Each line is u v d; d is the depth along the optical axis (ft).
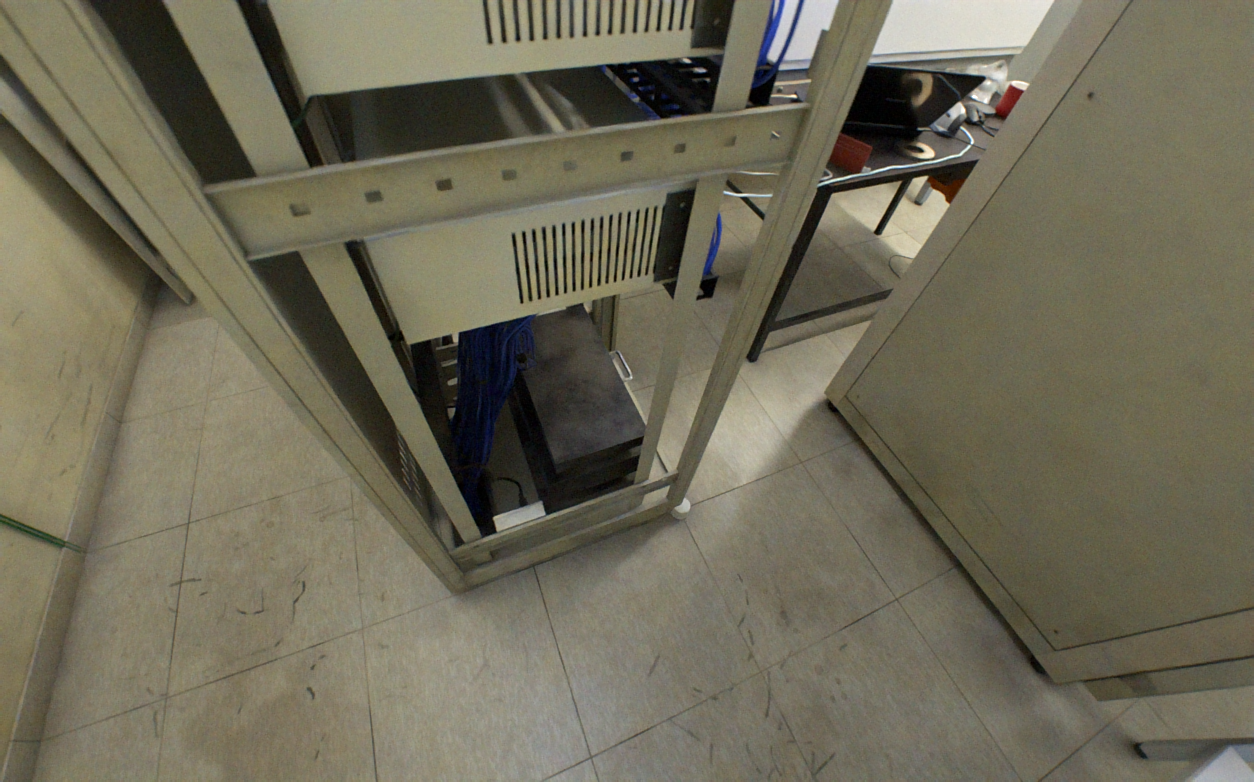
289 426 4.915
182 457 4.623
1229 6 1.977
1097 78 2.482
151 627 3.664
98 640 3.577
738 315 2.388
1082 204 2.704
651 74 2.059
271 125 1.096
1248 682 2.476
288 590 3.912
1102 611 3.136
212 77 0.987
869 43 1.476
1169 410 2.559
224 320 1.361
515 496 4.214
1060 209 2.815
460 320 1.941
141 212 1.075
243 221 1.219
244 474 4.548
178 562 3.994
